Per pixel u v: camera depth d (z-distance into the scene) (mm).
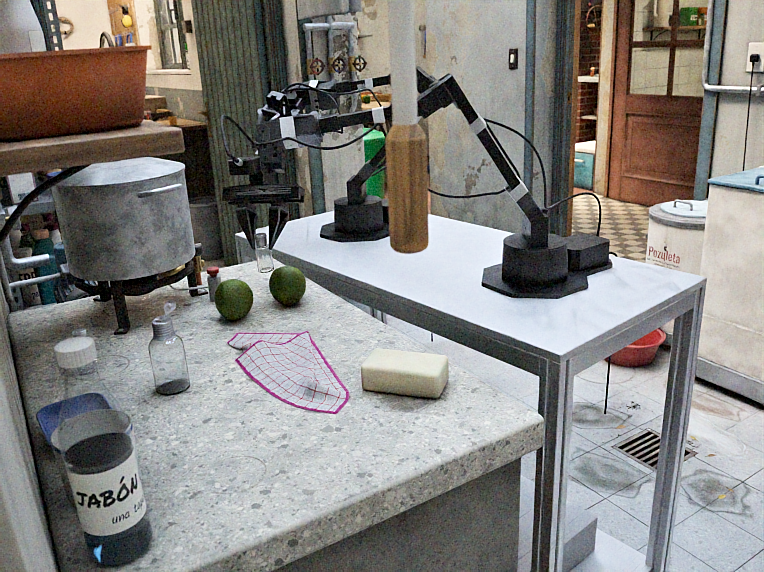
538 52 3743
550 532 1124
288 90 1604
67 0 6248
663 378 2669
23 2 815
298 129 1222
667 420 1397
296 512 701
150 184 1139
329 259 1521
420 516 795
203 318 1232
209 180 4808
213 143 4031
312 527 697
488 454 816
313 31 3019
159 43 5756
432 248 1563
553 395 1041
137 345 1130
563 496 1119
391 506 751
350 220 1669
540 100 3845
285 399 929
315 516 698
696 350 1339
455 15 4240
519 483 881
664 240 2767
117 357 1088
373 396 928
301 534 692
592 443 2270
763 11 2626
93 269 1156
